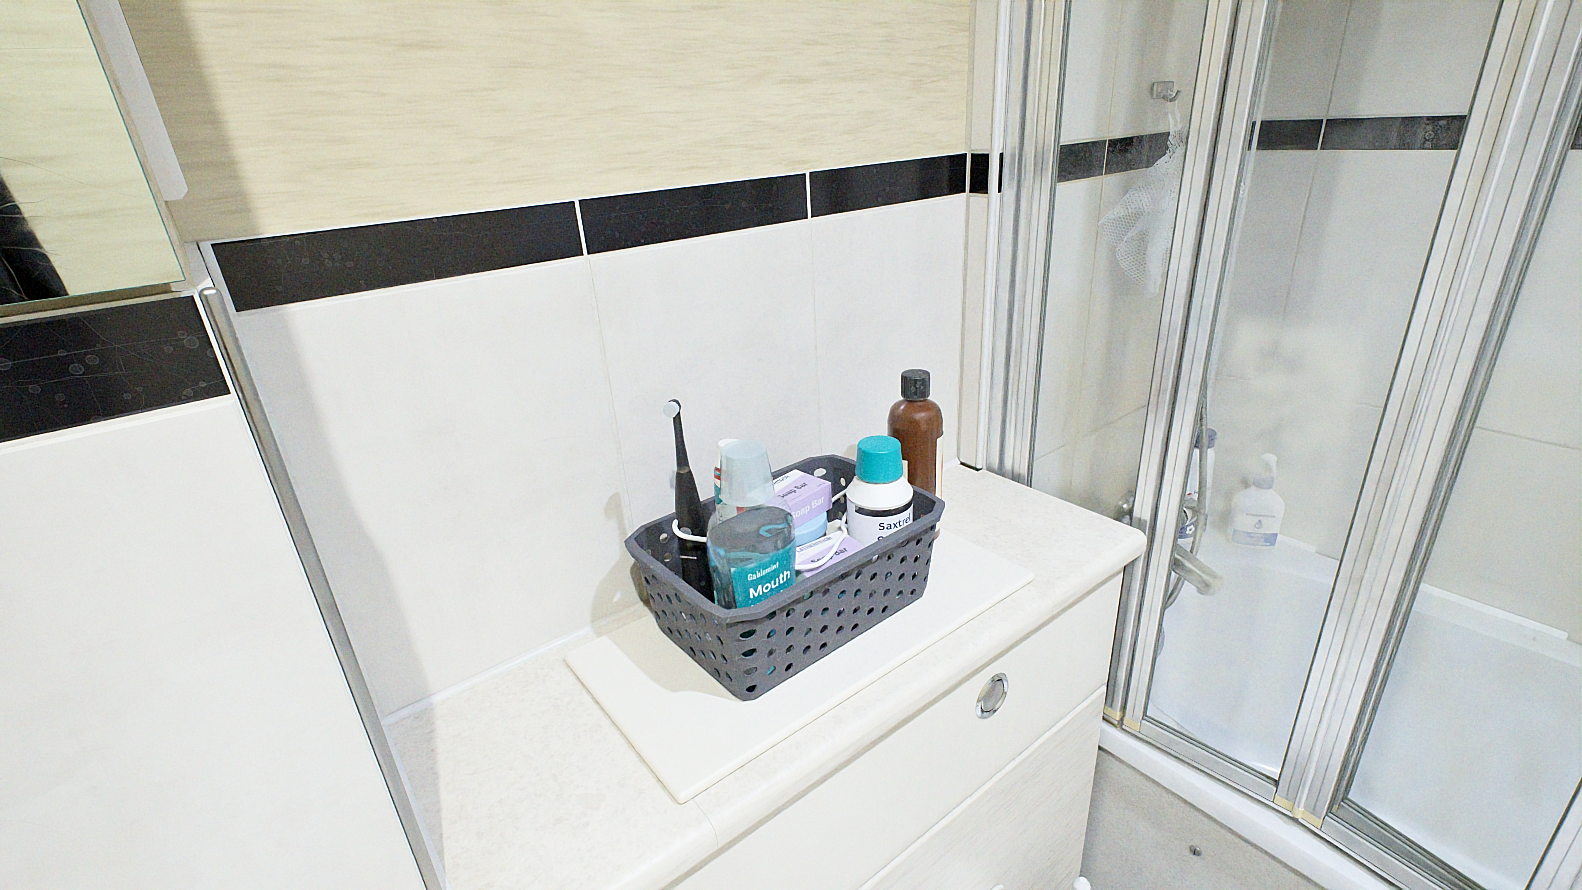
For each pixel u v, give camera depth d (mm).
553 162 628
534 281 640
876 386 940
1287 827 887
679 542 696
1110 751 1043
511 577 707
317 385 563
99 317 315
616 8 624
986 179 912
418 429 617
